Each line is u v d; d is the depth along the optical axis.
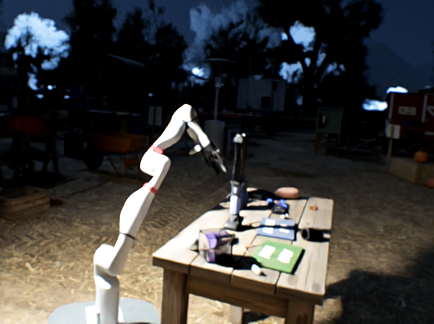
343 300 2.481
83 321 1.581
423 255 3.303
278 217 1.622
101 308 1.473
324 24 40.334
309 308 1.028
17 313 2.120
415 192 5.922
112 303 1.475
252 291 1.112
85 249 3.070
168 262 1.145
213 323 2.158
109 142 5.796
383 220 4.334
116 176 5.829
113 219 3.835
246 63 35.005
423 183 6.559
